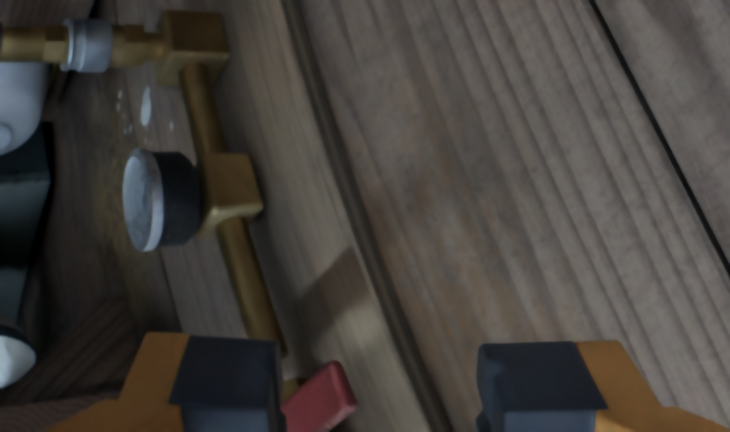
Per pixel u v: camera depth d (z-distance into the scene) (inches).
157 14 19.82
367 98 13.83
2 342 25.25
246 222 14.68
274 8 14.87
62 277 27.15
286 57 14.58
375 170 13.74
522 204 11.76
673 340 10.36
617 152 10.78
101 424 2.33
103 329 20.77
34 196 26.15
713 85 9.95
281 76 14.69
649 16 10.45
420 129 13.01
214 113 15.27
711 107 9.97
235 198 14.37
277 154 14.81
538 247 11.61
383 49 13.56
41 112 22.78
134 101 20.90
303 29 14.92
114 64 14.33
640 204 10.60
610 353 3.54
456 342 12.68
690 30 10.11
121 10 21.82
